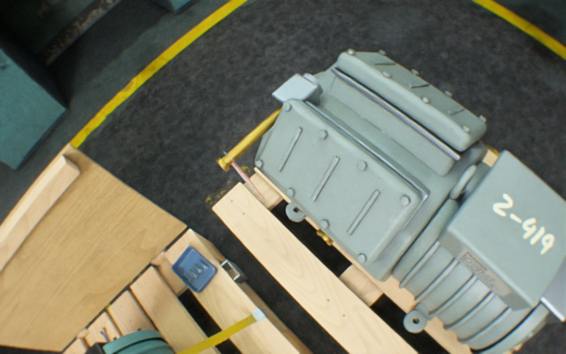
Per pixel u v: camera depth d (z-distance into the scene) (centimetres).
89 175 58.1
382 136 58.0
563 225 36.5
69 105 149.4
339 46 123.6
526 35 108.4
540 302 38.9
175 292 86.7
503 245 38.1
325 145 53.6
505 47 108.2
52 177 49.6
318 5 135.9
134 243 79.7
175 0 148.4
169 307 83.0
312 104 59.0
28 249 55.9
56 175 49.9
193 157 117.6
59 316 74.3
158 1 162.2
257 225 87.0
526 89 99.6
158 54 146.0
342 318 73.4
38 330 70.8
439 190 52.0
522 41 107.7
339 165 52.5
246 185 94.7
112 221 69.8
